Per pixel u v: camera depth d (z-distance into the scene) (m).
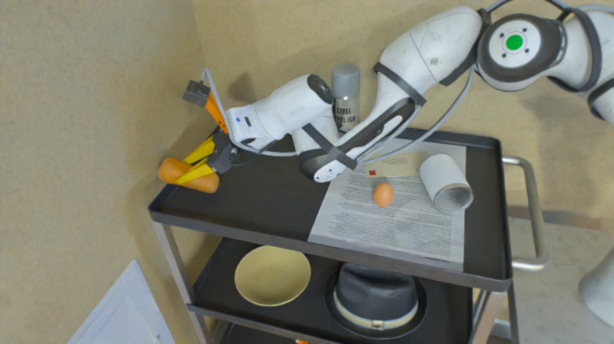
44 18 0.699
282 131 0.802
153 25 0.964
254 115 0.791
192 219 0.856
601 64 0.609
